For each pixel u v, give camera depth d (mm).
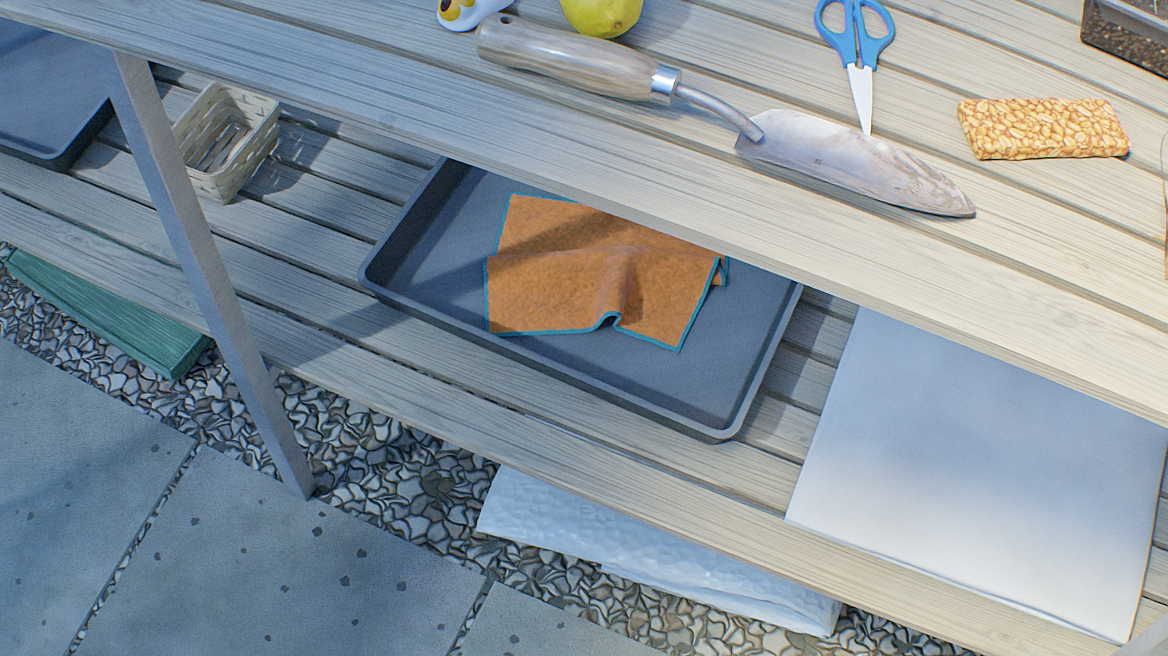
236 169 1235
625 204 625
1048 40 712
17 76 1404
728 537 1047
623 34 701
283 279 1210
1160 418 556
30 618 1284
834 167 637
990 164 644
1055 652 973
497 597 1320
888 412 1111
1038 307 587
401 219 1191
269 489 1395
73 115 1355
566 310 1181
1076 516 1019
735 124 637
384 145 1317
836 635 1292
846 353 1152
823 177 624
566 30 714
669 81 629
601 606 1316
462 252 1225
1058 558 1003
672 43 697
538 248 1225
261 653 1275
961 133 658
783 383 1139
